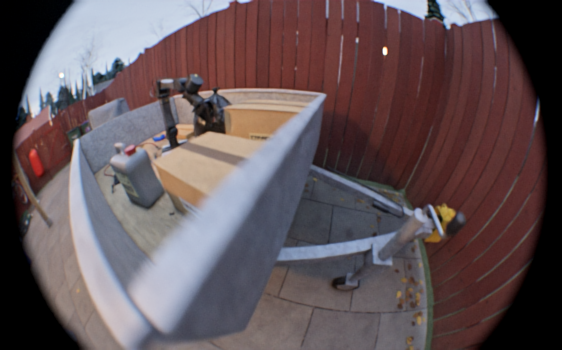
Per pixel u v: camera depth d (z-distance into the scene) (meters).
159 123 1.149
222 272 0.095
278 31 0.900
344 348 0.335
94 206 0.128
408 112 0.907
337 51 0.873
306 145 0.407
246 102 0.795
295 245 0.891
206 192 0.274
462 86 0.400
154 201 0.470
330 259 0.451
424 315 0.329
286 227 0.387
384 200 0.641
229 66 1.193
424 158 0.972
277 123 0.650
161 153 0.826
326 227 1.006
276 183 0.192
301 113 0.312
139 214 0.415
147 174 0.432
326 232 0.971
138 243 0.320
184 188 0.318
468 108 0.394
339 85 1.024
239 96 1.027
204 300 0.073
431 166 0.855
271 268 0.317
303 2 0.682
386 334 0.336
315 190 1.337
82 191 0.079
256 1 0.745
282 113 0.621
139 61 1.391
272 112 0.629
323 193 1.305
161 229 0.386
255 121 0.671
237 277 0.125
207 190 0.279
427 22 0.375
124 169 0.336
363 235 0.929
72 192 0.069
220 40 1.047
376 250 0.414
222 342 0.367
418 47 0.569
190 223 0.079
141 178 0.403
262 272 0.231
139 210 0.431
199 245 0.068
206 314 0.074
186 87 0.519
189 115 1.279
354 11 0.614
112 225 0.187
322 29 0.798
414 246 0.774
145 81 1.591
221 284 0.095
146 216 0.416
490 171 0.248
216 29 0.979
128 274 0.071
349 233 0.953
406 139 1.028
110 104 1.068
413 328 0.293
